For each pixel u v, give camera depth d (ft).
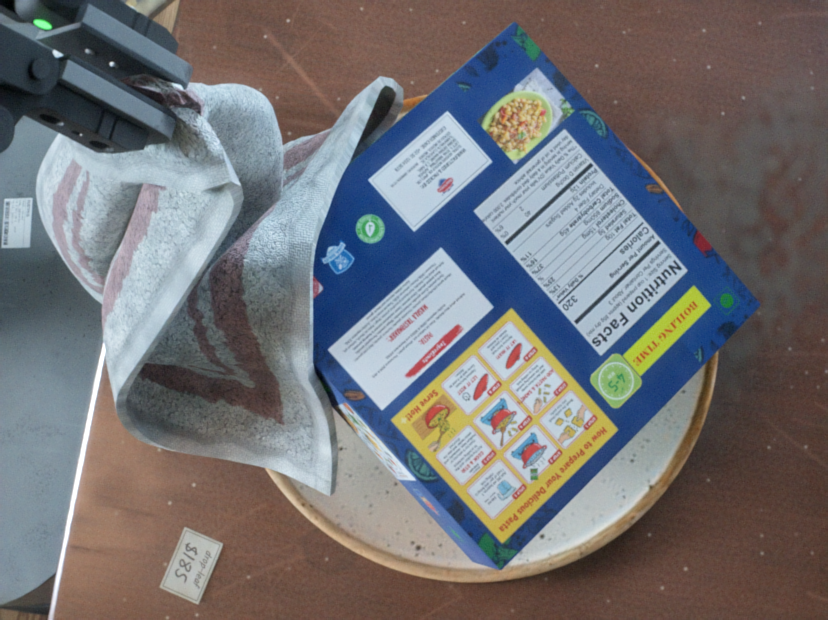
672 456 1.652
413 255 1.382
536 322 1.400
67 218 1.398
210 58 1.811
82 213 1.353
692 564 1.674
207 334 1.374
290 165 1.674
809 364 1.728
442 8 1.828
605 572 1.672
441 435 1.365
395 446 1.354
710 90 1.806
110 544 1.675
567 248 1.417
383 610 1.661
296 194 1.366
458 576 1.613
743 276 1.749
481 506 1.364
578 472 1.389
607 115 1.797
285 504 1.687
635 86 1.806
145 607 1.659
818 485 1.695
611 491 1.652
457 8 1.828
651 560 1.675
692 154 1.786
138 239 1.249
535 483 1.378
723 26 1.826
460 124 1.410
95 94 1.030
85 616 1.656
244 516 1.684
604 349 1.411
